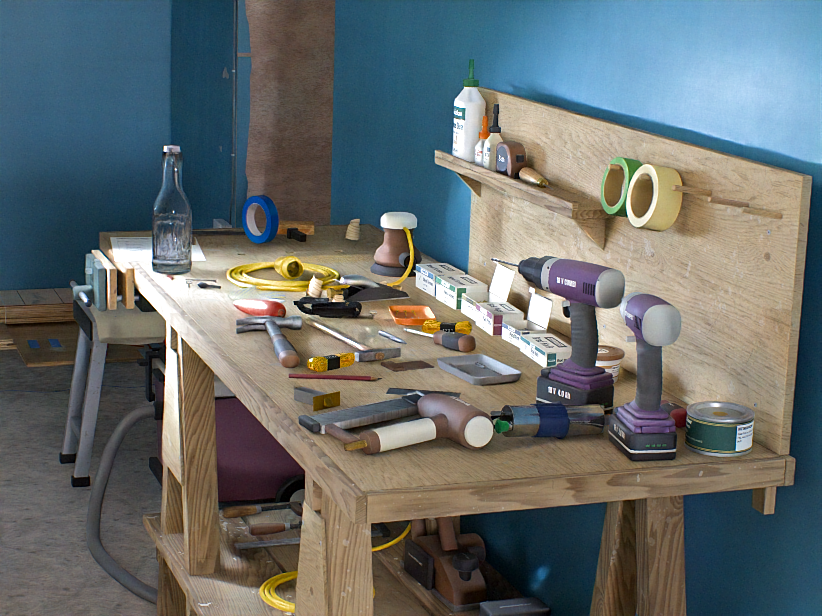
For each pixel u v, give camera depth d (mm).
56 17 6984
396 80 4567
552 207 3267
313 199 6352
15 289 7165
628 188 3028
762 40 2860
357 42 4861
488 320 3450
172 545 3938
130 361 6513
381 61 4674
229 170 6322
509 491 2549
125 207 7246
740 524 2996
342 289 3690
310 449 2674
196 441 3759
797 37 2762
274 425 2866
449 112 4215
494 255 3781
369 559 2777
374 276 3960
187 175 6984
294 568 3825
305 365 3165
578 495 2590
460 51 4129
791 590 2850
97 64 7079
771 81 2840
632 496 2622
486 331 3464
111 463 4772
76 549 4603
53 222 7158
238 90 6169
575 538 3636
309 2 6188
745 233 2787
